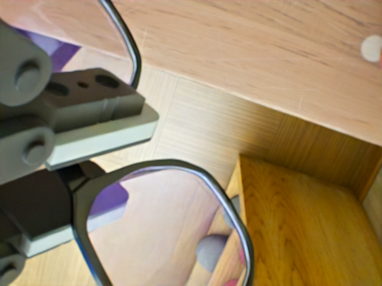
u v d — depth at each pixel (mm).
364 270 905
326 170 1192
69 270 1345
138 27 269
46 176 147
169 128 1163
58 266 1341
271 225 945
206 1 262
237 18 265
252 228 915
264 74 277
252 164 1152
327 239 963
